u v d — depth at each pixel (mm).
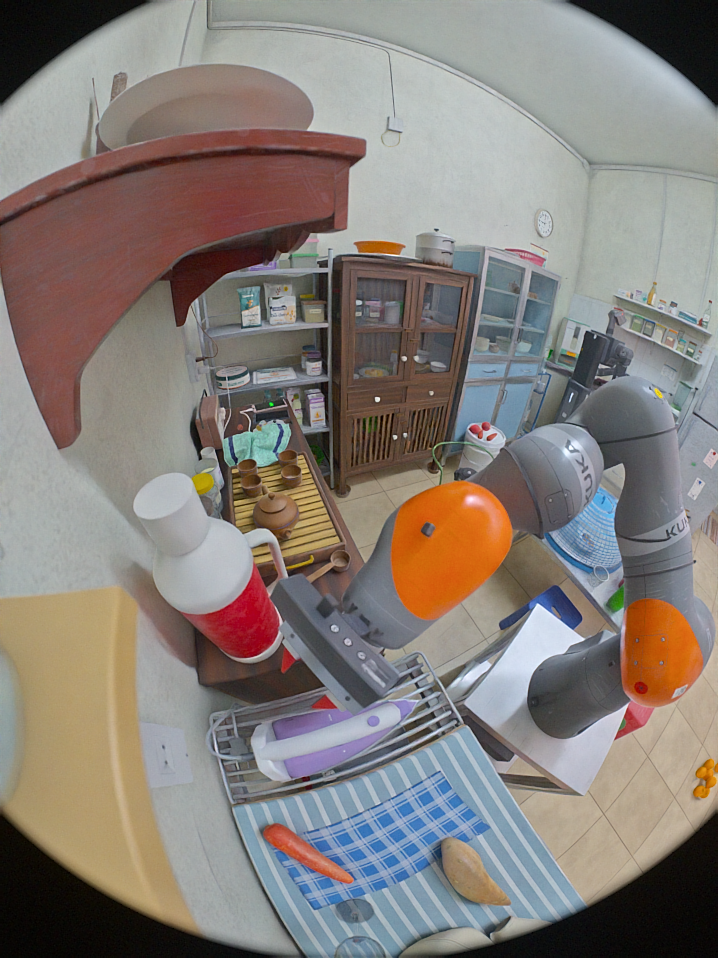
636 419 281
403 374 1604
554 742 351
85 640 62
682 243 946
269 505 592
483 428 1963
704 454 1066
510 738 389
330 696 253
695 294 1051
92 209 112
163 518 228
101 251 139
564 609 1000
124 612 82
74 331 164
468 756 287
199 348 1291
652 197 958
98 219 120
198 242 177
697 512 1138
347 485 2009
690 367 1326
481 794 224
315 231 263
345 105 825
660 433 253
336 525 663
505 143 1146
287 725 310
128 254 154
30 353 146
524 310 1649
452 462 2350
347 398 1557
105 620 72
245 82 98
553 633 595
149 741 149
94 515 266
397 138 1042
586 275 2051
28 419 160
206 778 221
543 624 623
